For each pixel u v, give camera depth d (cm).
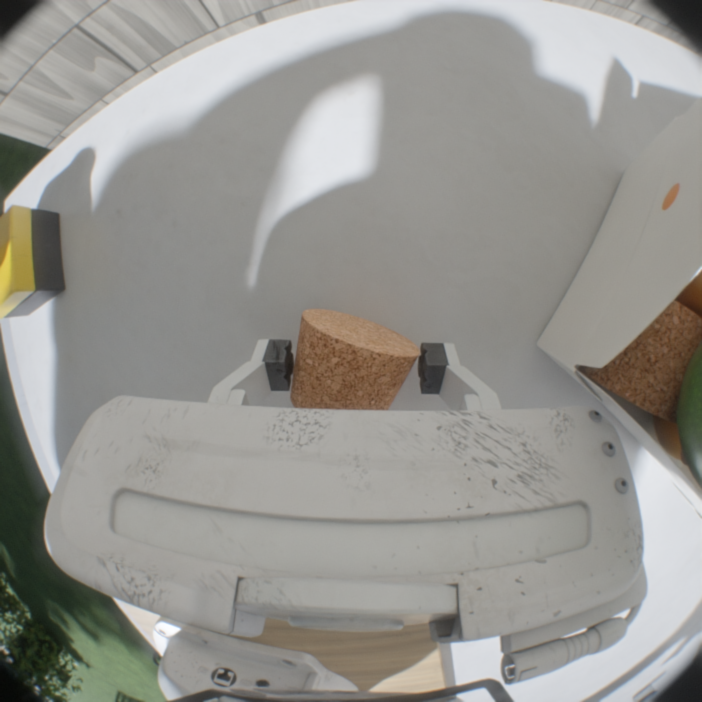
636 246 9.8
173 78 16.6
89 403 20.8
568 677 21.5
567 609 5.5
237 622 7.4
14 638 132.1
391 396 14.5
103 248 18.9
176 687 15.7
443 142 16.0
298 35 15.5
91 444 9.1
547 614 5.5
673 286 5.7
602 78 13.4
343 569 7.3
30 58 13.0
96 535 6.8
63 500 7.0
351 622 6.2
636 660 20.8
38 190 18.9
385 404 14.5
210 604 5.9
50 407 21.6
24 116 20.7
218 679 17.9
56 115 25.0
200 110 16.9
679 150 7.5
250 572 6.9
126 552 6.5
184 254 18.4
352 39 15.3
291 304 18.2
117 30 17.9
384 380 13.5
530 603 5.8
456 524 8.1
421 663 20.1
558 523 7.6
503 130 15.4
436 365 13.7
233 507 8.3
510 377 17.5
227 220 17.8
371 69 15.6
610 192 15.1
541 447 9.4
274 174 17.2
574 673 21.4
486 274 16.9
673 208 7.3
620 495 7.6
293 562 7.4
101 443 9.4
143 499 8.4
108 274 19.1
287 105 16.4
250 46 15.8
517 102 14.9
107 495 8.0
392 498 8.5
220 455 9.5
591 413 10.1
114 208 18.4
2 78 12.2
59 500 7.0
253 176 17.3
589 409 10.4
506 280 16.8
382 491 8.7
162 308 19.0
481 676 21.8
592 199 15.4
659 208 8.6
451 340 17.6
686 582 18.1
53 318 20.2
